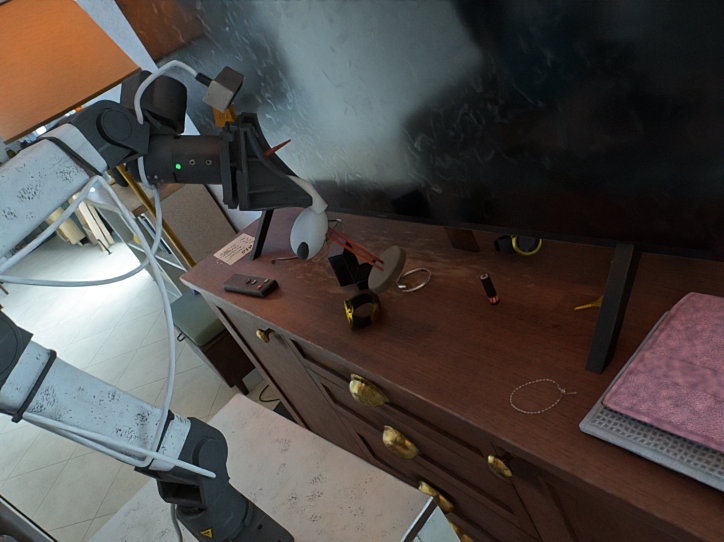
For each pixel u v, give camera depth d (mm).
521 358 710
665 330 610
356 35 746
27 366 492
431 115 741
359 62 778
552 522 738
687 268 709
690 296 639
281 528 641
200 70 1161
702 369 553
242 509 670
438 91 703
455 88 679
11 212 506
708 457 498
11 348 472
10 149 6980
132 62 1596
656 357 587
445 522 616
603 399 584
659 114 518
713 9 434
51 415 512
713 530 463
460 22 612
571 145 611
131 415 575
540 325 743
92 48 1477
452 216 854
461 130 719
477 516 1008
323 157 1024
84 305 4492
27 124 1438
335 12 747
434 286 925
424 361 786
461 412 682
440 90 700
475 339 776
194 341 2317
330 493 664
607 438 555
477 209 799
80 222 5910
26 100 1417
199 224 2774
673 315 622
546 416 623
